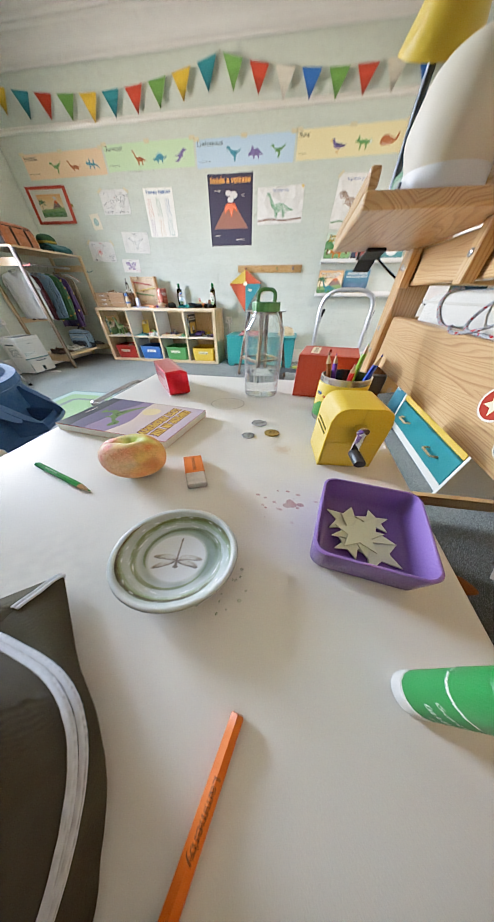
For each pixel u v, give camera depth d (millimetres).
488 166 222
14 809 69
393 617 171
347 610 174
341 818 105
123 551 196
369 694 138
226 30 1717
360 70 1737
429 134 213
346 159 2056
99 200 2504
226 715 131
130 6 1664
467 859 98
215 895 92
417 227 298
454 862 97
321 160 2081
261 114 1963
